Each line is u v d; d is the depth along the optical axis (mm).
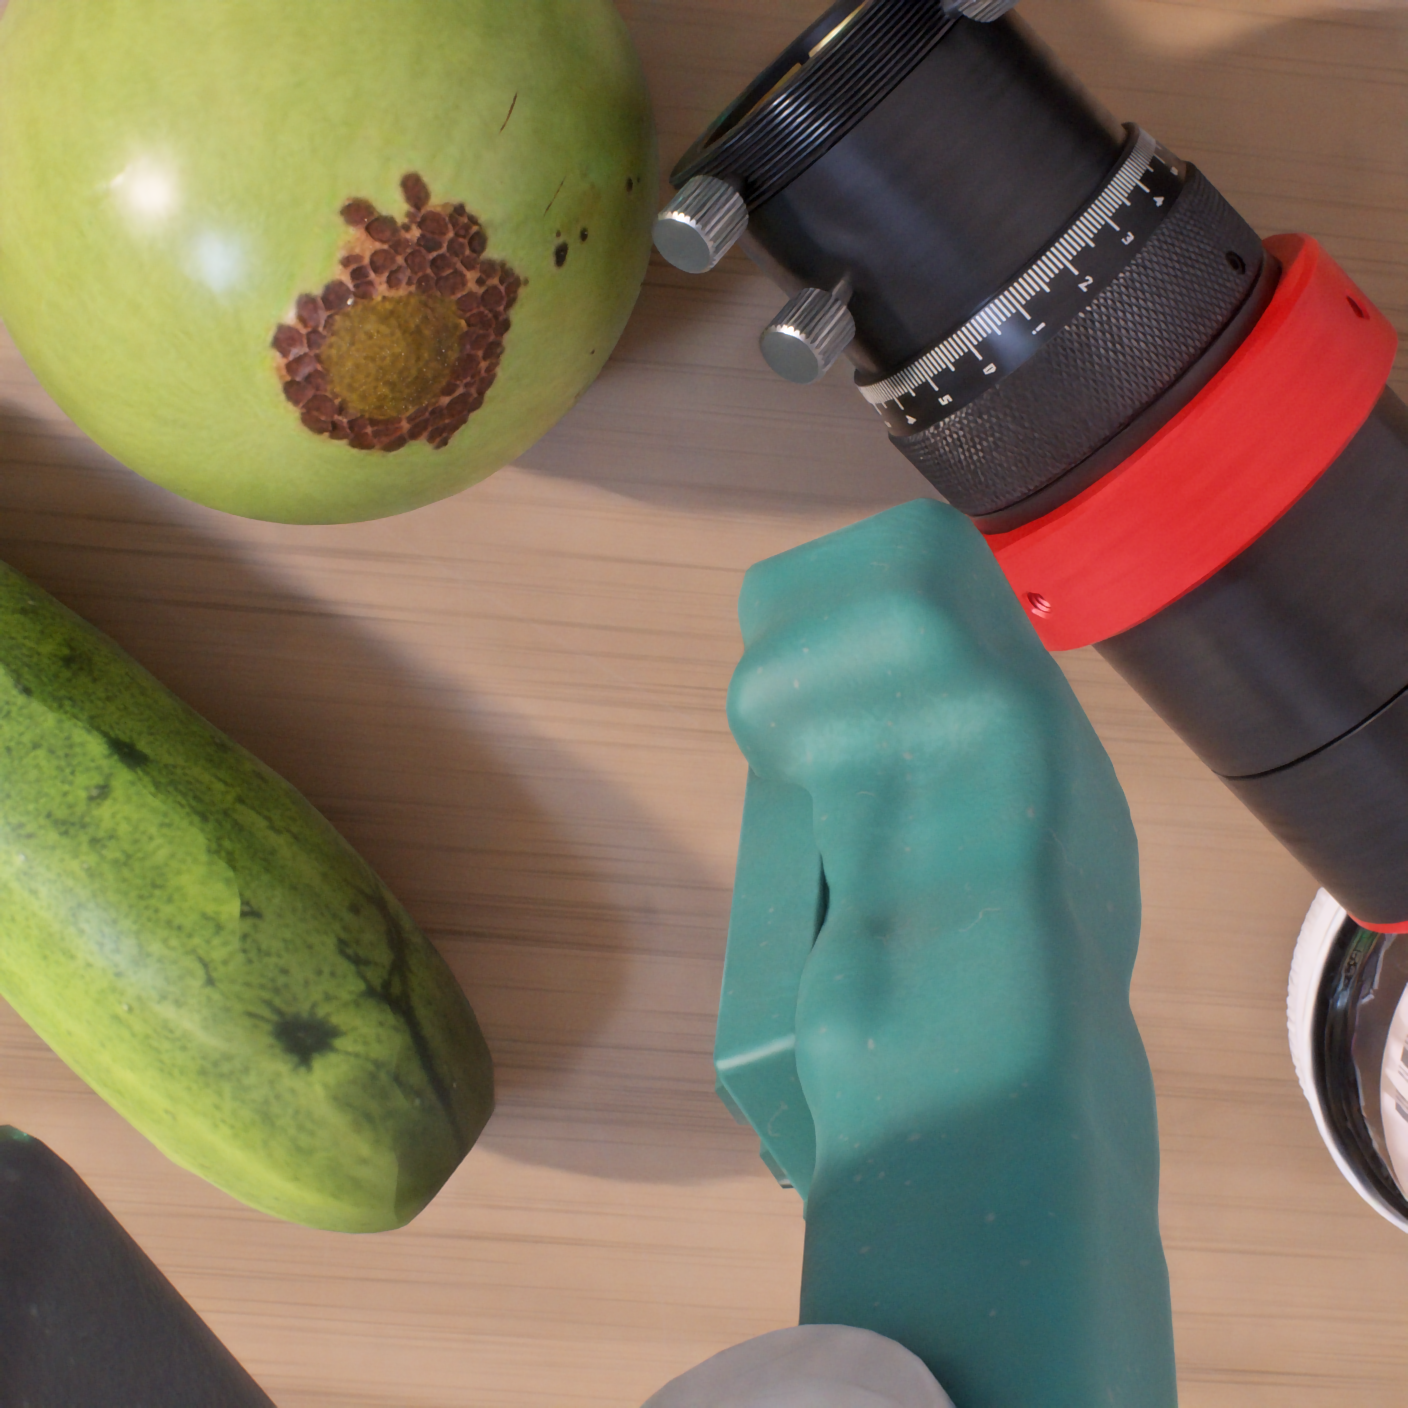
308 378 298
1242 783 328
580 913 394
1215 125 377
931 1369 118
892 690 155
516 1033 397
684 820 392
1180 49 375
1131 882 155
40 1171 92
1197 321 303
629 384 379
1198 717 323
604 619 385
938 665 154
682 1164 403
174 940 340
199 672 382
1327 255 316
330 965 347
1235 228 311
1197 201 308
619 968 396
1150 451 300
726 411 380
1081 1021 135
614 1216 404
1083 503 304
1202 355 303
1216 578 309
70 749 341
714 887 395
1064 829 148
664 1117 401
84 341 303
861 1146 131
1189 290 303
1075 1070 132
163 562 379
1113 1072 136
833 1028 138
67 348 306
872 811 152
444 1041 356
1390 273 384
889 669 155
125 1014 342
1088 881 149
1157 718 394
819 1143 135
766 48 371
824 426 382
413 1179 353
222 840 345
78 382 309
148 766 344
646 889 394
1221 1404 418
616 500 382
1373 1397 420
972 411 306
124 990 341
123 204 294
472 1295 405
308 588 381
